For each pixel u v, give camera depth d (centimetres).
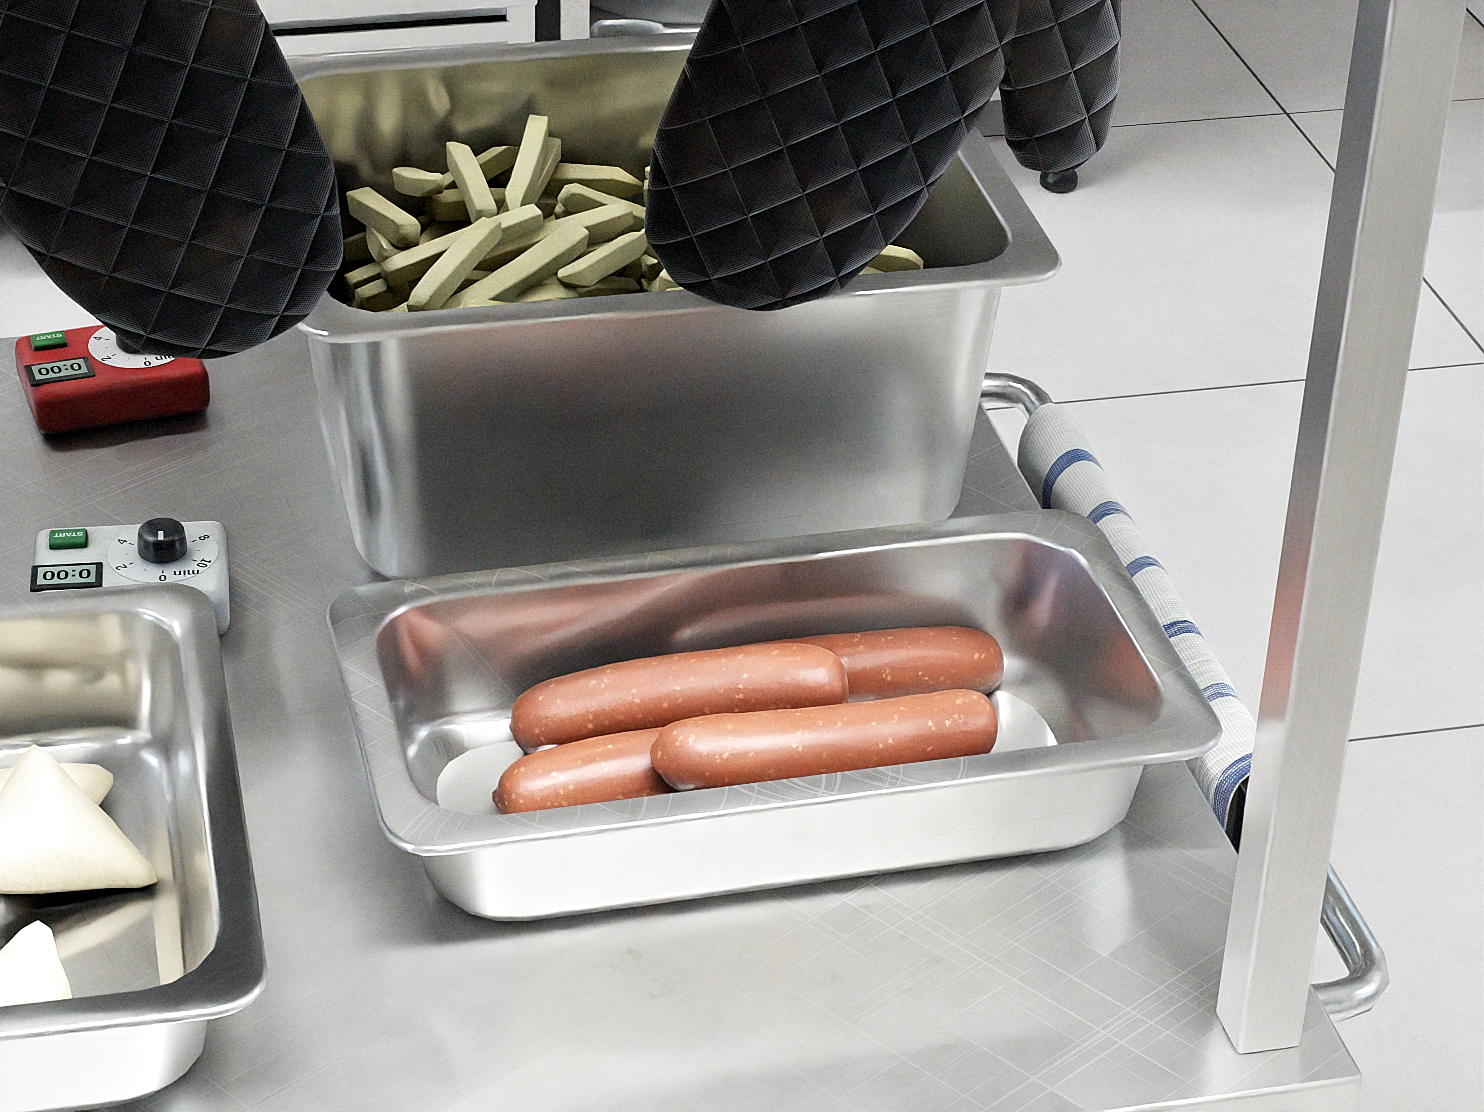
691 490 145.6
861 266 136.5
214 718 127.2
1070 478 161.3
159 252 127.9
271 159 127.1
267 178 127.4
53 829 126.3
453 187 156.0
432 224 154.4
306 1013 123.1
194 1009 113.3
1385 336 106.6
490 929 127.4
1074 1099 120.5
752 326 141.0
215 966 115.2
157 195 126.4
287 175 127.7
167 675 133.1
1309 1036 123.7
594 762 131.1
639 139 160.9
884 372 144.0
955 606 140.9
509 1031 122.5
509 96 158.3
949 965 126.4
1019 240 143.5
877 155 132.7
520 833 121.9
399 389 139.0
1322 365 108.1
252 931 116.8
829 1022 123.5
